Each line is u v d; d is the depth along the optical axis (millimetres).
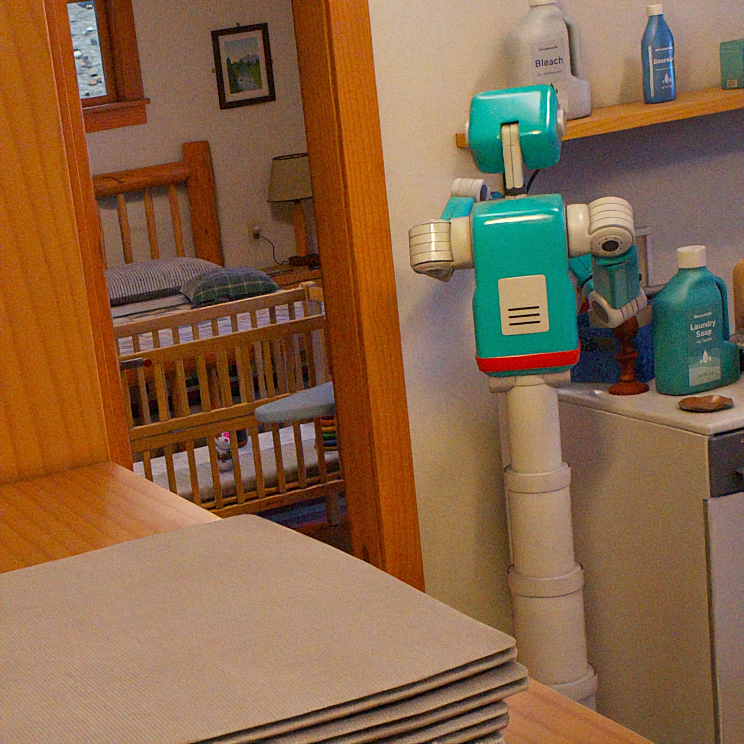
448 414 3563
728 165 3666
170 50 7863
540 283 2816
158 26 7820
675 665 3109
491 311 2854
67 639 507
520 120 2811
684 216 3656
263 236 8212
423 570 3622
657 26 3357
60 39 995
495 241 2820
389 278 3428
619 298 2954
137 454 5847
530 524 2958
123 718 441
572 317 2826
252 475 5183
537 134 2791
